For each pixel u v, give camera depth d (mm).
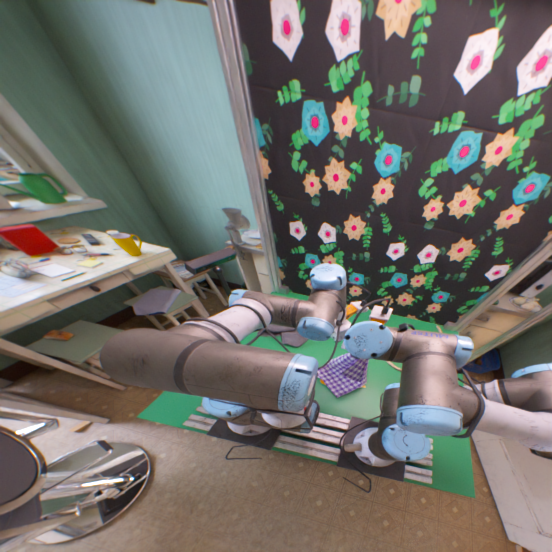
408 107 433
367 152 508
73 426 1165
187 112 1027
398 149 491
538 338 1558
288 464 1178
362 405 652
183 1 758
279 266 881
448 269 732
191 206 1468
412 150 488
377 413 641
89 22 857
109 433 1165
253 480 1107
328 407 633
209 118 1026
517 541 1029
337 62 403
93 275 946
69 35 902
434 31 355
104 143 1202
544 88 381
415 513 1103
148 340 155
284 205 658
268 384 151
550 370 275
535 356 1509
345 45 385
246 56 419
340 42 383
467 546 1040
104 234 1200
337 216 654
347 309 463
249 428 474
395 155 502
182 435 1206
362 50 385
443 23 347
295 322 321
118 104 1069
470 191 532
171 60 891
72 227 1206
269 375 151
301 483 1126
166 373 151
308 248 776
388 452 349
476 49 361
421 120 445
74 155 1125
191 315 1859
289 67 420
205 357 152
